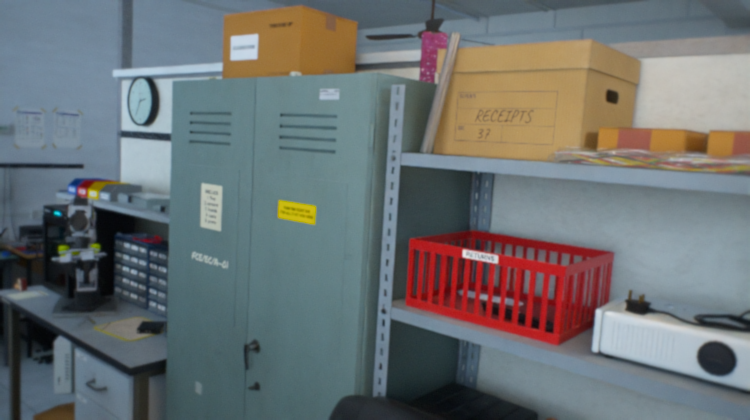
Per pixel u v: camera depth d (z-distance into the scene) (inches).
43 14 185.16
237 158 72.06
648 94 60.30
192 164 78.11
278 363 69.00
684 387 42.80
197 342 79.44
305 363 66.04
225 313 74.98
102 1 197.94
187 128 78.54
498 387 72.91
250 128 70.21
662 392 43.52
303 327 65.84
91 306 105.44
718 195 56.74
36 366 165.79
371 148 59.11
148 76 120.68
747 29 193.11
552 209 67.39
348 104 60.10
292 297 66.77
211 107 74.93
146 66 211.85
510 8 236.29
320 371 64.57
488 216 71.94
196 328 79.43
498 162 51.13
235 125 72.00
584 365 47.16
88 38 195.99
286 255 67.08
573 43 50.98
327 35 75.00
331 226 62.34
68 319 101.14
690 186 41.69
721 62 56.05
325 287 63.34
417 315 57.47
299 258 65.72
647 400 61.79
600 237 64.09
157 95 118.43
